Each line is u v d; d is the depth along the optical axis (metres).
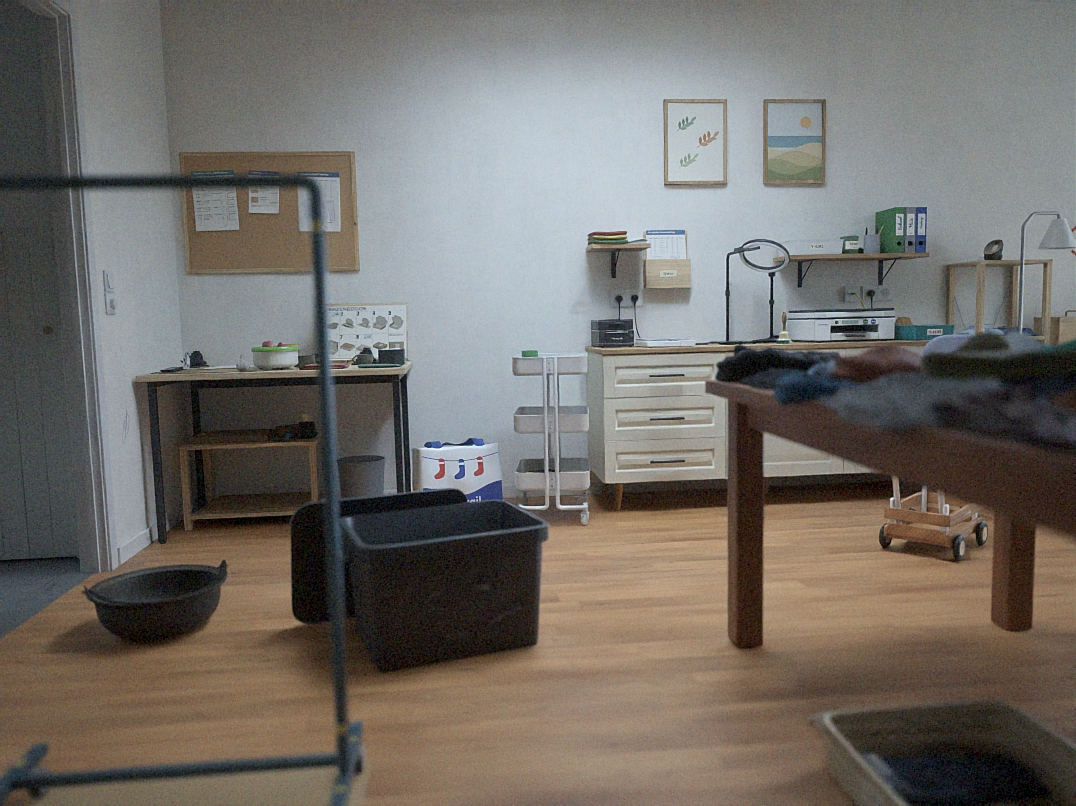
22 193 3.317
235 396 4.283
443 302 4.341
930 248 4.573
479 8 4.216
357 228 4.248
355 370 3.641
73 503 3.432
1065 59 4.544
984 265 4.298
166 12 4.073
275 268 4.228
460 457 3.885
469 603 2.314
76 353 3.166
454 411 4.402
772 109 4.396
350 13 4.157
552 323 4.408
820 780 1.683
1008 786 1.602
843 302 4.554
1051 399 1.289
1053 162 4.595
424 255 4.308
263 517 4.141
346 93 4.192
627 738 1.870
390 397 4.362
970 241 4.592
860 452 1.658
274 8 4.120
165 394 3.968
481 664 2.295
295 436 4.093
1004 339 1.689
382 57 4.193
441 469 3.855
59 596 2.974
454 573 2.283
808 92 4.423
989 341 1.690
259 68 4.140
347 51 4.173
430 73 4.223
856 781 1.578
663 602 2.761
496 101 4.269
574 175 4.344
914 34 4.449
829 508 4.046
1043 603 2.667
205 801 1.653
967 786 1.599
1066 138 4.589
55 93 3.070
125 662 2.367
